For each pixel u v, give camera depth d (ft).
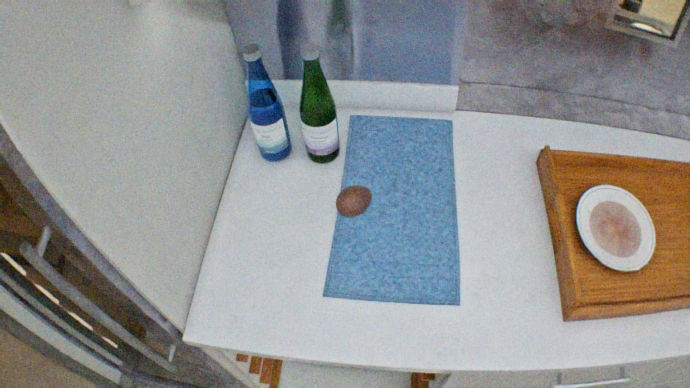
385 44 3.016
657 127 3.268
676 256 2.506
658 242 2.591
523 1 2.894
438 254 2.739
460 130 3.332
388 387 4.759
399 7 2.748
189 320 2.601
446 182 3.046
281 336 2.519
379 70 3.218
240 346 2.494
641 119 3.328
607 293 2.440
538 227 2.804
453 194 2.985
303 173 3.190
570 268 2.379
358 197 2.801
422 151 3.216
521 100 3.493
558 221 2.772
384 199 3.000
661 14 9.974
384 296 2.608
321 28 2.963
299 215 2.990
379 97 3.402
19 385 5.077
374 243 2.815
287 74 3.348
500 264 2.678
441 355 2.388
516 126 3.327
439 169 3.113
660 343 2.212
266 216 3.003
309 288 2.684
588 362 2.245
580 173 2.983
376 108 3.502
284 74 3.350
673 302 2.205
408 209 2.942
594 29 2.927
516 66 3.414
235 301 2.661
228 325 2.573
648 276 2.459
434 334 2.463
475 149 3.216
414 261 2.724
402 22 2.844
